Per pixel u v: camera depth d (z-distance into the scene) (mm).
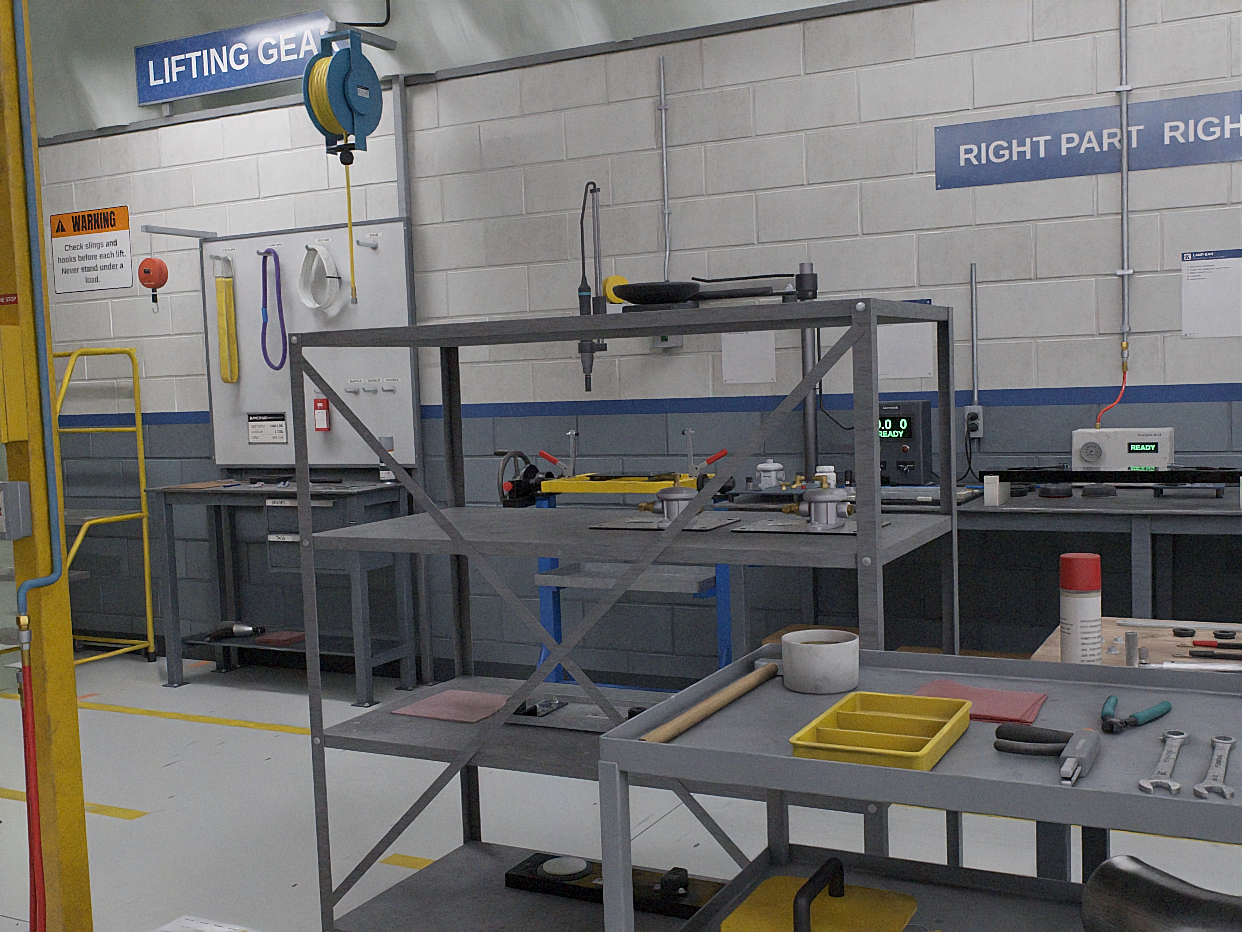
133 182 6455
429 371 5738
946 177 4647
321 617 6137
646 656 5365
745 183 4995
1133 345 4413
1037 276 4536
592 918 2958
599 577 4788
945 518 2769
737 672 2066
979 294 4631
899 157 4719
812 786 1536
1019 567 4652
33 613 2549
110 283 6578
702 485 4718
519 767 2690
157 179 6375
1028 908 1977
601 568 5149
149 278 5871
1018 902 2000
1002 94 4538
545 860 3227
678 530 2472
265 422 6102
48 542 2553
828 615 4992
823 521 2645
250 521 6288
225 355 6082
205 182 6236
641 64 5151
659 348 5220
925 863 2097
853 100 4778
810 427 4820
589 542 2595
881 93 4729
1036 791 1417
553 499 5048
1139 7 4317
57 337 6794
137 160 6425
